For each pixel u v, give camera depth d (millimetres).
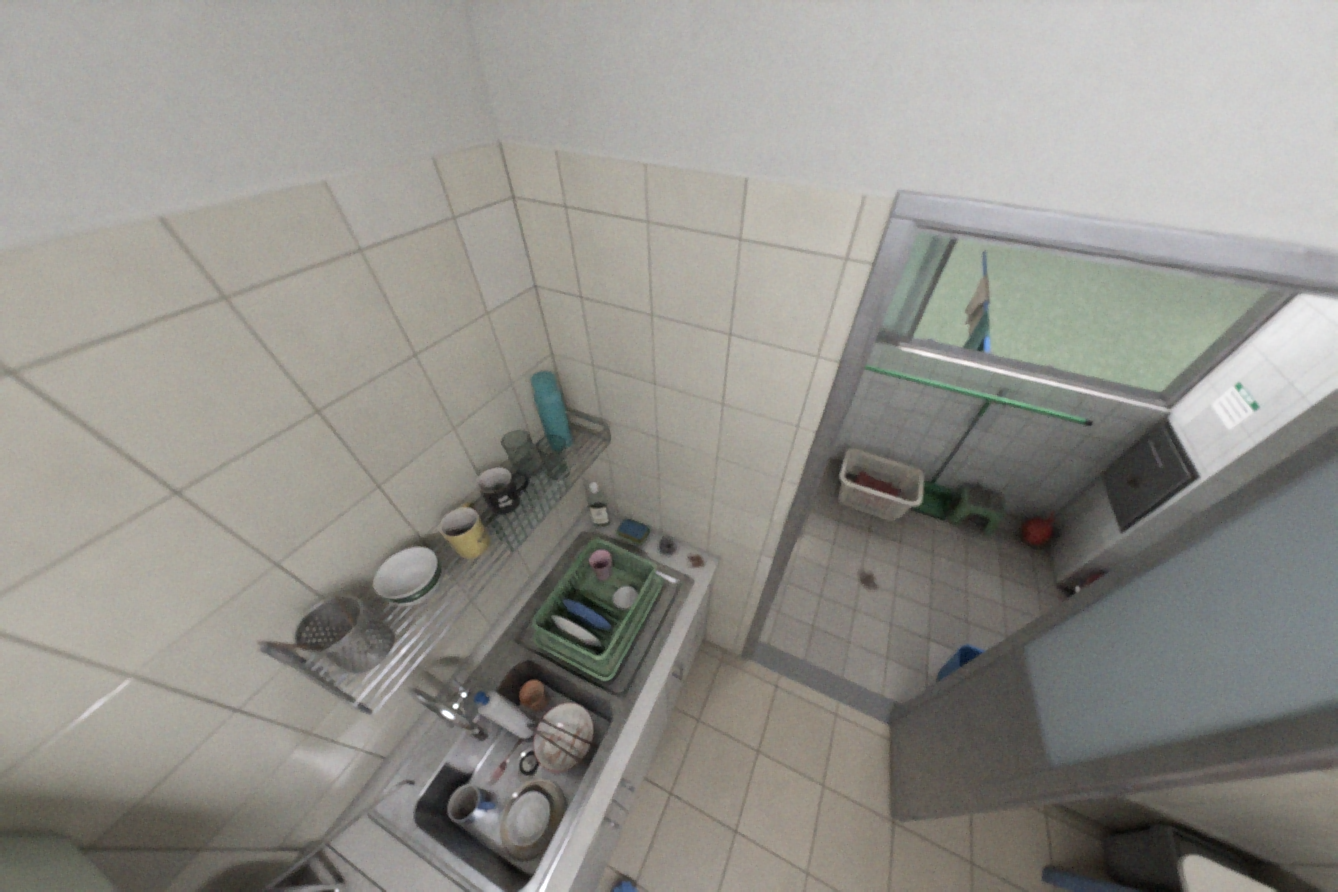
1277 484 708
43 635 510
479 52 755
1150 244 559
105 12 418
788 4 558
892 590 2461
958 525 2807
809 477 1104
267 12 514
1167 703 799
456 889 955
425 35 674
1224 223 528
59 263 439
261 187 556
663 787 1788
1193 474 1866
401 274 759
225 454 613
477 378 994
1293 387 1585
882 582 2495
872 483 2889
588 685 1256
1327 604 617
